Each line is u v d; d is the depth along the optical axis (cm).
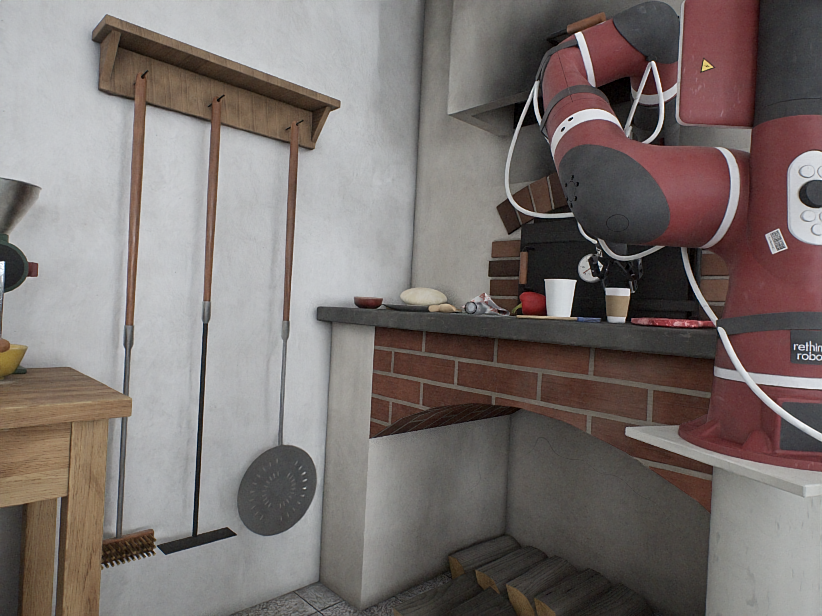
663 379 108.7
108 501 144.1
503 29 153.7
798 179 61.6
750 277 64.4
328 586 187.4
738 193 67.1
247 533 172.3
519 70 149.0
